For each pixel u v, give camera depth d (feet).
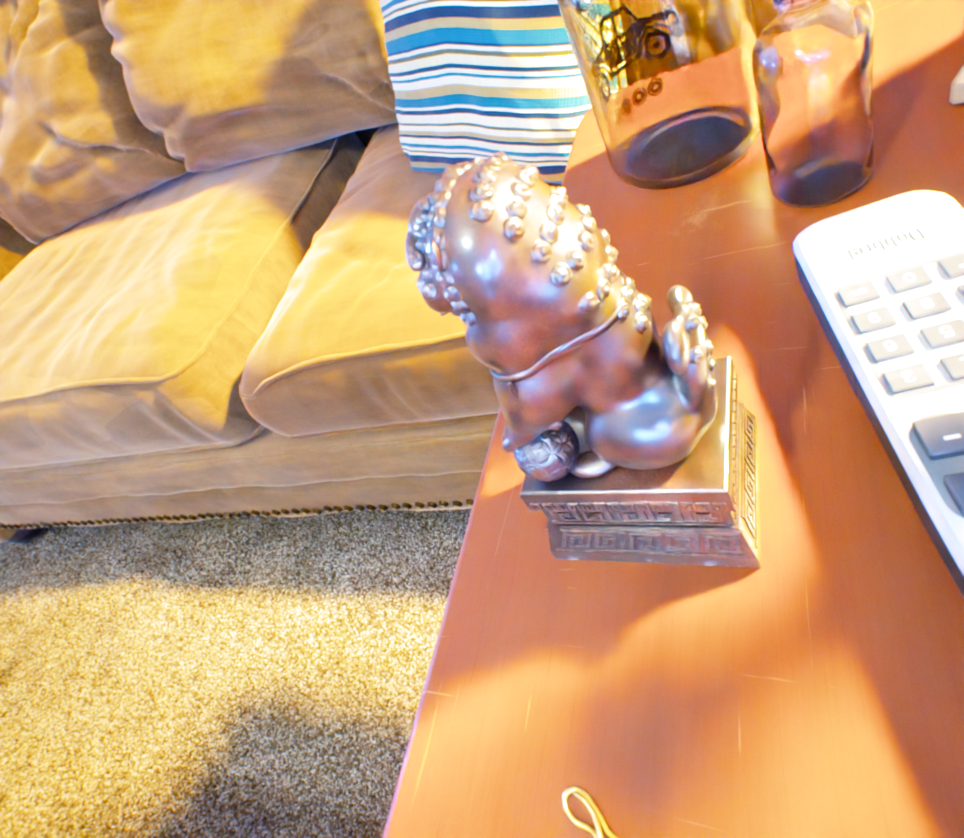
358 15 3.289
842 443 0.711
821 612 0.615
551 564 0.766
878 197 0.919
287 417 2.978
